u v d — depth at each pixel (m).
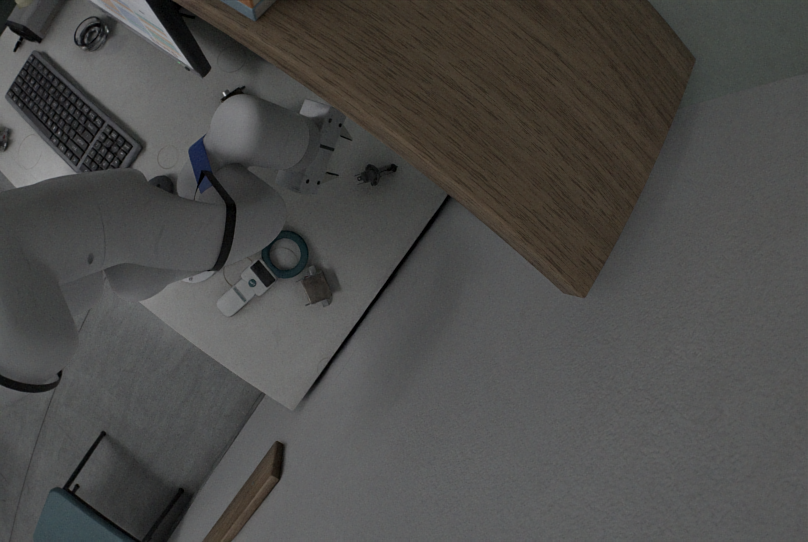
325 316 0.768
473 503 0.226
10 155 0.603
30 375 0.183
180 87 0.678
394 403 0.433
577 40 0.192
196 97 0.686
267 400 1.273
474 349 0.361
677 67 0.209
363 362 0.631
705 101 0.241
